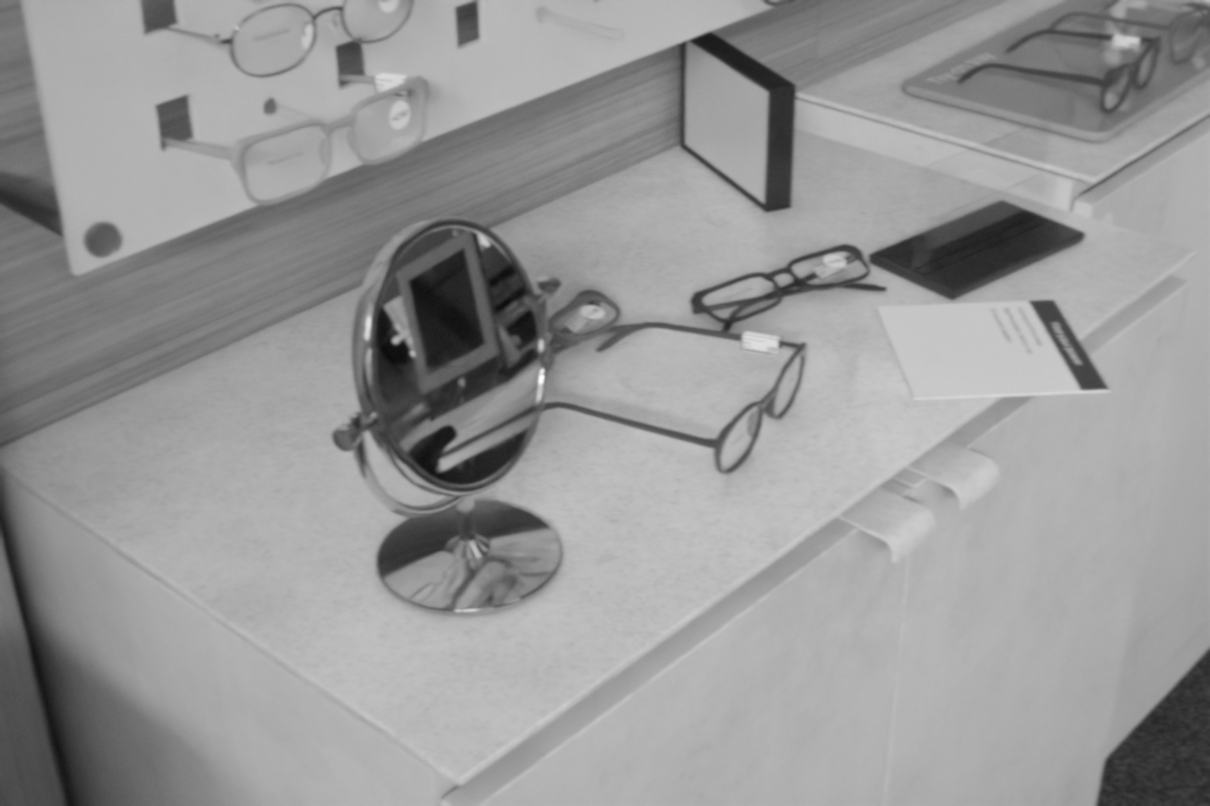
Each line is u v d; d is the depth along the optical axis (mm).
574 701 821
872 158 1394
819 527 946
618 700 855
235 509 964
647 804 908
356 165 1007
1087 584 1301
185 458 1012
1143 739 2159
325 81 967
